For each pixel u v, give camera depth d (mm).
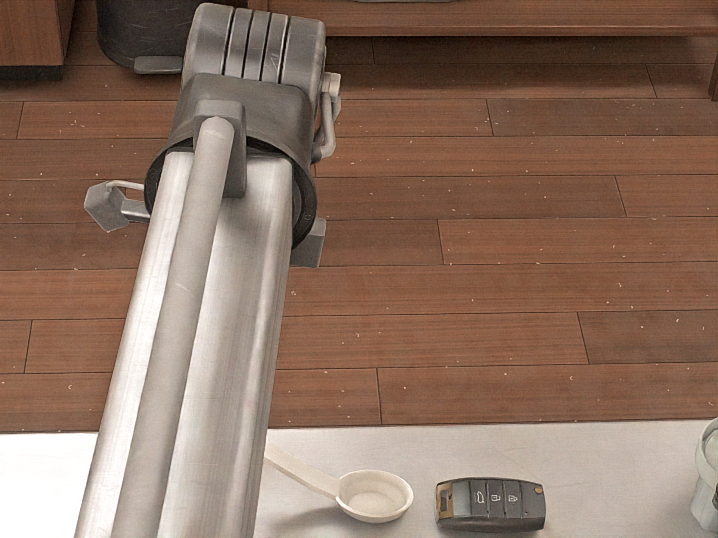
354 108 2800
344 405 2238
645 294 2446
